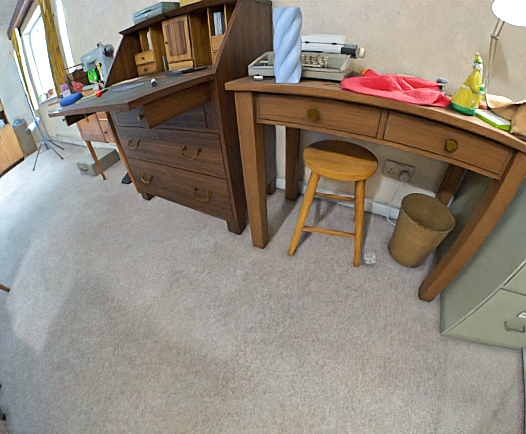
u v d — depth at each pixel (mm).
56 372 538
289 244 1081
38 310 729
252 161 755
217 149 838
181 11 685
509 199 423
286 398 583
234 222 1081
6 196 1614
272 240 1103
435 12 522
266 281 929
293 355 694
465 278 649
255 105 637
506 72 505
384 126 516
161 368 642
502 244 478
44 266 939
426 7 527
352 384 602
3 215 1333
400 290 857
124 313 793
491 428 349
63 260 984
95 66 1154
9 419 302
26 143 2486
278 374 645
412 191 1049
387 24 644
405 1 549
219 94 691
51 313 734
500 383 462
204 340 734
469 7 436
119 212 1297
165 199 1253
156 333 742
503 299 453
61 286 856
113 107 446
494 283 468
